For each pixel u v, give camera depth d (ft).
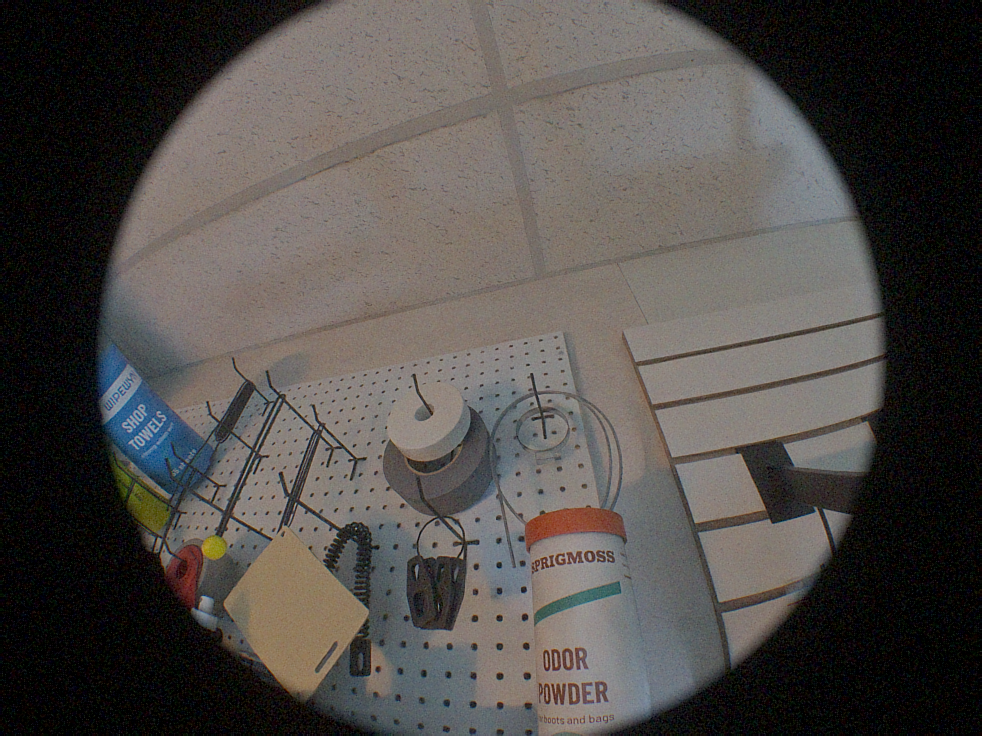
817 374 1.287
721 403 1.327
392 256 2.258
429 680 0.943
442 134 1.740
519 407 1.591
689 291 1.903
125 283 2.328
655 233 2.126
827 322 1.418
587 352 1.799
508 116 1.671
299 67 1.471
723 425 1.263
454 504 1.228
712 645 0.853
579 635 0.617
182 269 2.280
